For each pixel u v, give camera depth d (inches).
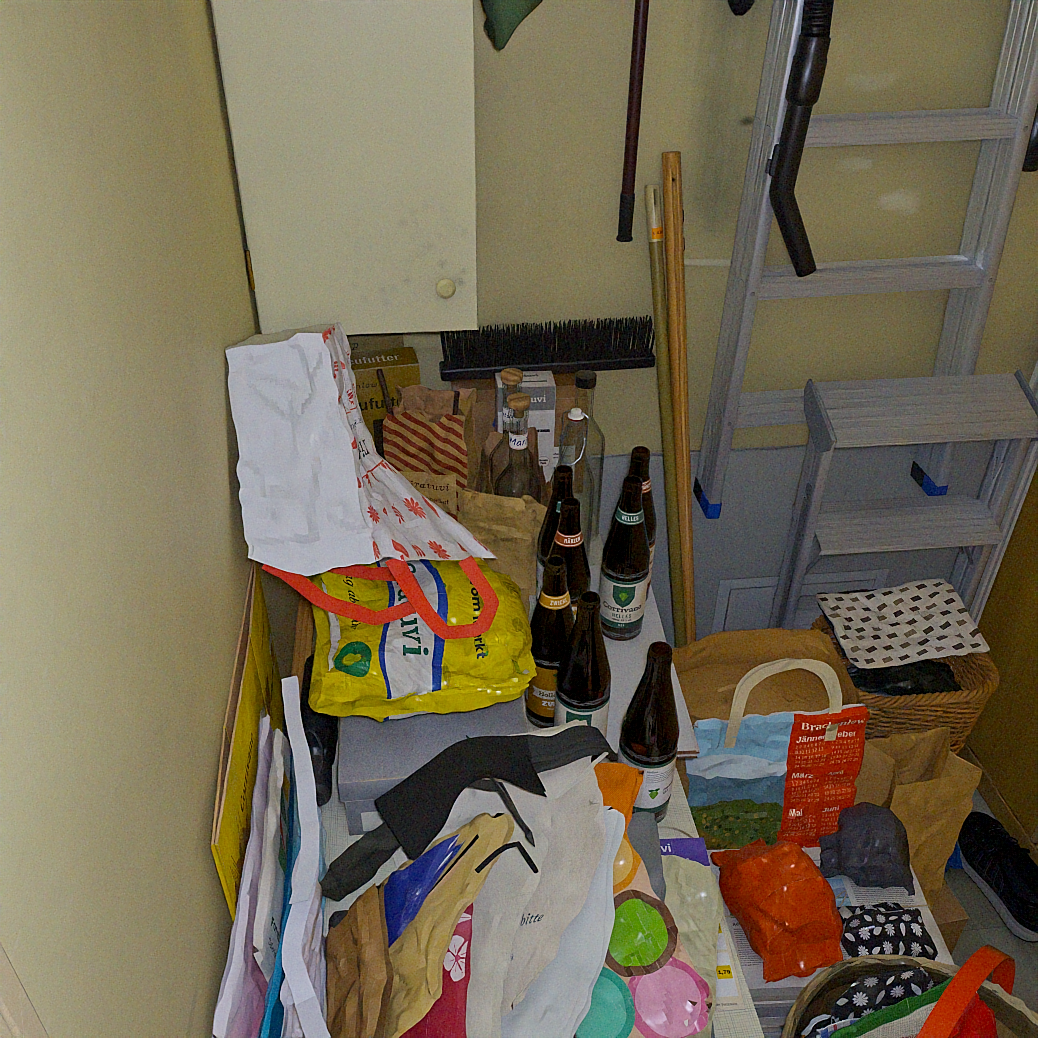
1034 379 73.40
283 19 41.75
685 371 66.99
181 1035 27.99
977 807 86.55
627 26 57.84
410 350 61.75
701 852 44.74
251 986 33.24
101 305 24.59
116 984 22.70
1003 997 42.75
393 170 45.87
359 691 40.33
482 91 58.97
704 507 74.50
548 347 66.61
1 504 17.96
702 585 83.42
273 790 37.64
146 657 26.73
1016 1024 42.88
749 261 63.27
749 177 62.53
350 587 45.70
